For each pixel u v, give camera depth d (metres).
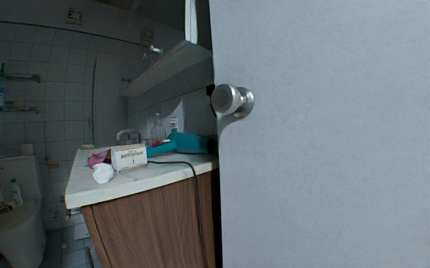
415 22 0.078
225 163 0.337
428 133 0.089
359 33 0.141
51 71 0.963
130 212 0.245
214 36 0.335
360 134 0.161
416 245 0.082
